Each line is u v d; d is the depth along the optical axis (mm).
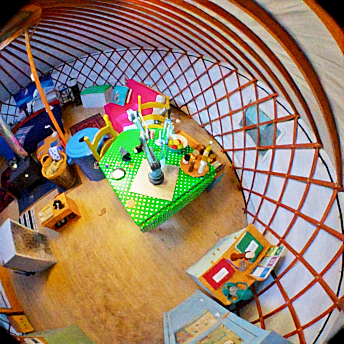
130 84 2665
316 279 408
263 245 1028
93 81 3281
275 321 477
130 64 2921
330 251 439
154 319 1136
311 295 370
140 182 1344
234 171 2473
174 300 1317
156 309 1227
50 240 1504
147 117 1982
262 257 939
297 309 389
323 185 672
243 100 1784
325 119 280
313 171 810
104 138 1885
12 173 1405
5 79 887
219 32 649
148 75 3049
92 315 1021
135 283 1408
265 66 633
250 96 1610
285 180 1198
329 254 435
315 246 612
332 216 540
